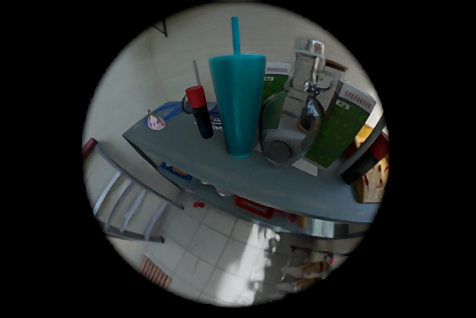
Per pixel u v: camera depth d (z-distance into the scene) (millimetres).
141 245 602
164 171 663
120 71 261
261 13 158
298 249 603
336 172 181
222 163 237
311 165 215
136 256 500
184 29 250
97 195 271
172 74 465
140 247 584
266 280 464
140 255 524
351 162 141
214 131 322
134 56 284
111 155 364
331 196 161
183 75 454
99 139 279
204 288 421
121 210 429
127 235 366
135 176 539
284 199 173
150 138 330
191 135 317
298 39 72
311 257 521
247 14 172
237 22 71
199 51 333
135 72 345
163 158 258
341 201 148
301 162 223
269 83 191
